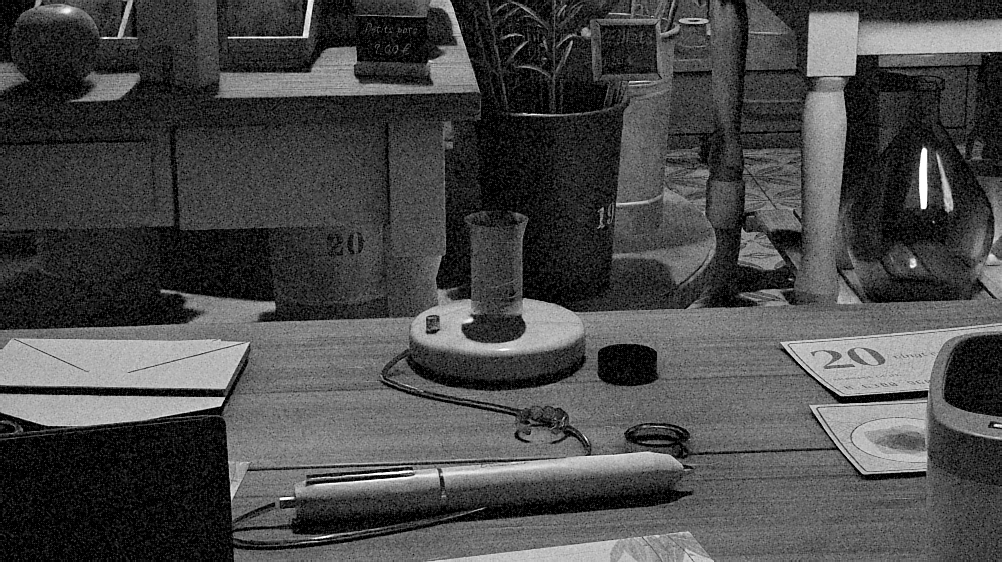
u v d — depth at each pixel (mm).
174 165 2090
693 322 899
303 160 2029
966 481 567
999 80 3819
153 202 2026
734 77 3771
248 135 2017
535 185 2847
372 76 2046
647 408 802
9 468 594
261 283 3001
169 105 1958
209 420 606
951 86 4957
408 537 692
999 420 573
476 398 814
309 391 822
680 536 690
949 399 629
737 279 3998
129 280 2872
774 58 4890
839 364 846
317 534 694
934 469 579
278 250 2759
